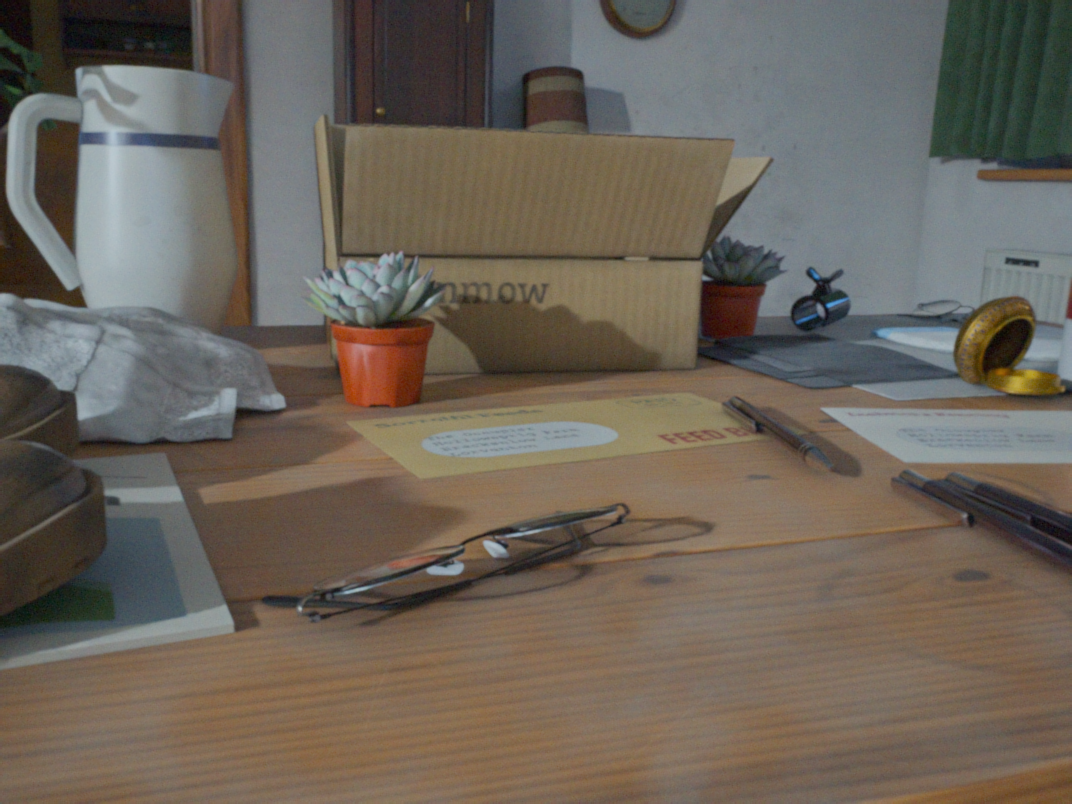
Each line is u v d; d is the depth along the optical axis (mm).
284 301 2454
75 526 269
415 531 363
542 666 265
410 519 376
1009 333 673
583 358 676
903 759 226
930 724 242
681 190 640
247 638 276
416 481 423
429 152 586
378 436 492
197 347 545
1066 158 2660
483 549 347
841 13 2784
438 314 645
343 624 286
